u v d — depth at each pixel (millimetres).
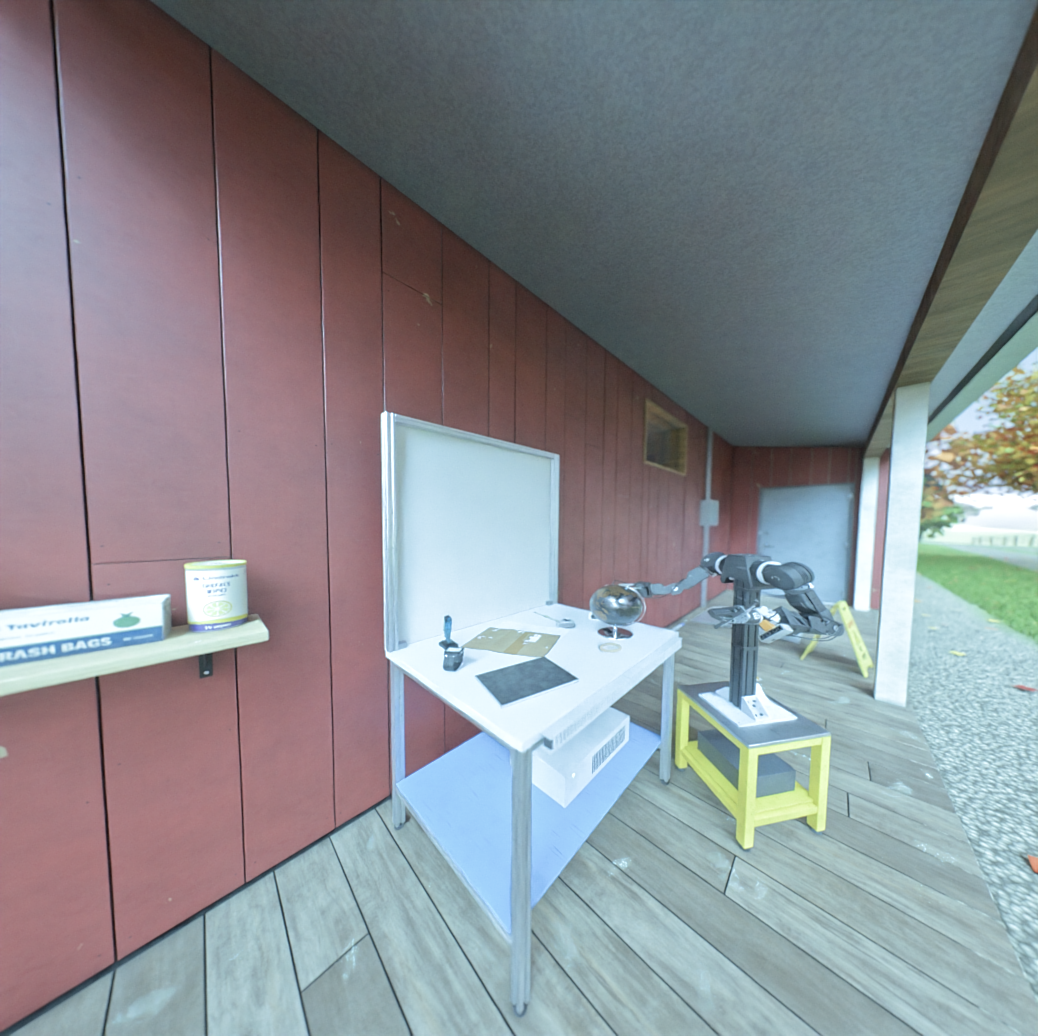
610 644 1101
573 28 667
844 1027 657
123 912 741
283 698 941
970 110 712
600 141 875
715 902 872
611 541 2292
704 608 3853
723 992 705
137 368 721
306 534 965
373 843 1025
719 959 758
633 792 1225
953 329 1248
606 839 1043
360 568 1080
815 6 597
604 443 2165
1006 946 785
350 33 722
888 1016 672
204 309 792
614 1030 652
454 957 759
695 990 708
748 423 3471
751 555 1136
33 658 569
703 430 3724
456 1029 651
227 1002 686
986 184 715
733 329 1701
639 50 687
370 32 715
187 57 754
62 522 660
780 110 757
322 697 1015
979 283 1009
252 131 839
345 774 1074
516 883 662
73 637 596
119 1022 657
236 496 848
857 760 1397
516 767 647
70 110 646
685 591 3512
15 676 518
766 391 2499
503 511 1399
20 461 623
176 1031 646
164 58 730
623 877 932
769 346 1825
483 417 1425
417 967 741
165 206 740
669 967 744
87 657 591
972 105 703
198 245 780
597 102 788
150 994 696
